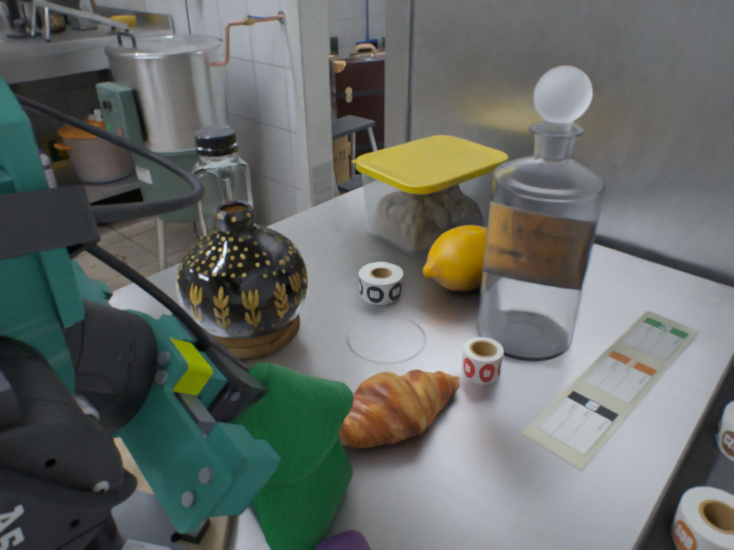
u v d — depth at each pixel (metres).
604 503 0.408
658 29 0.623
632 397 0.498
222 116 2.113
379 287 0.618
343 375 0.530
